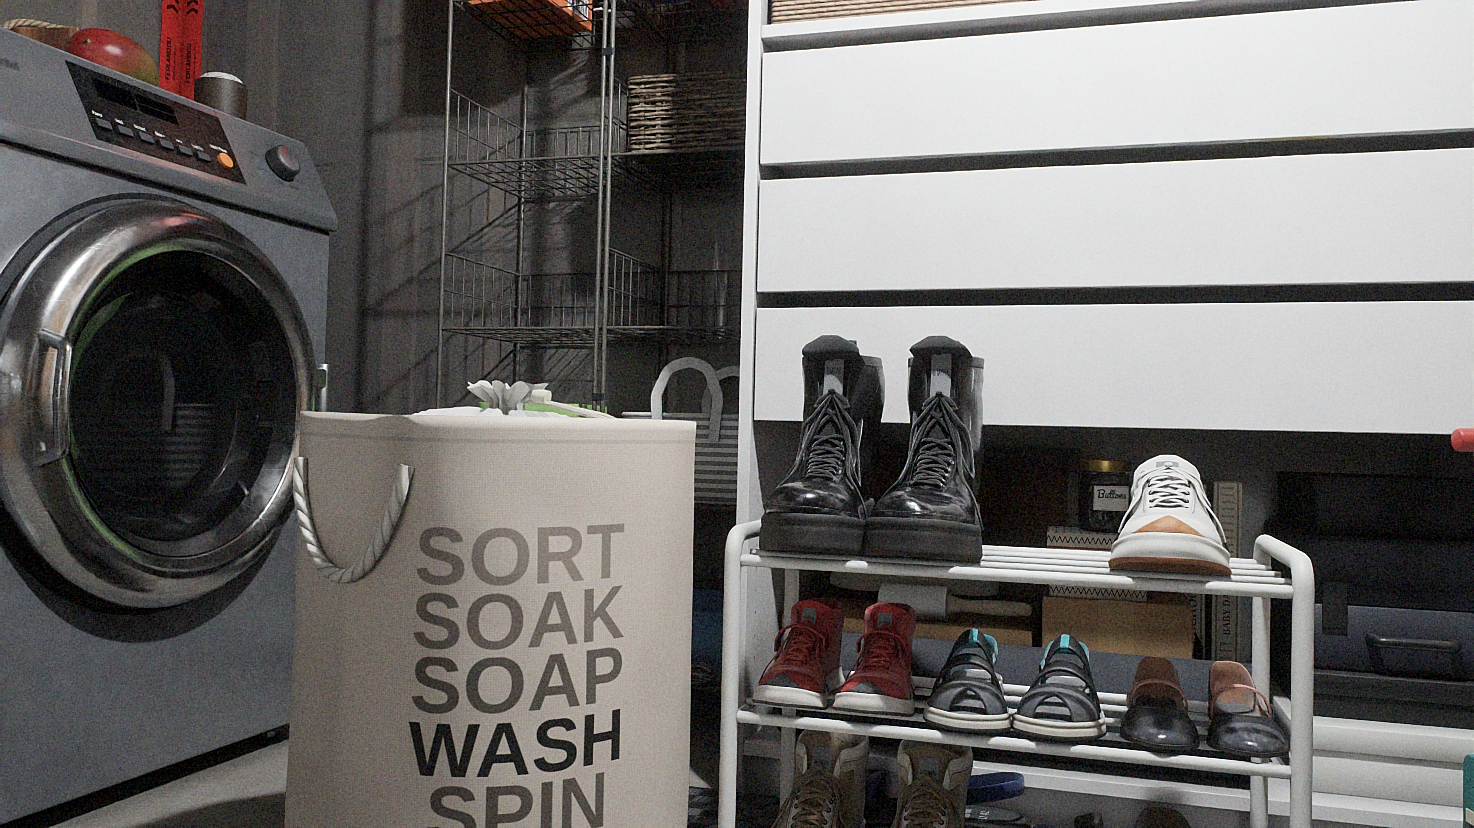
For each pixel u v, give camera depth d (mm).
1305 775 988
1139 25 1434
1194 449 1929
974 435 1247
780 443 1720
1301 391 1364
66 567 1349
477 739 965
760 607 1627
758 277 1574
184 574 1490
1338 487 1481
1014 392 1465
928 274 1503
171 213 1472
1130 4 1438
